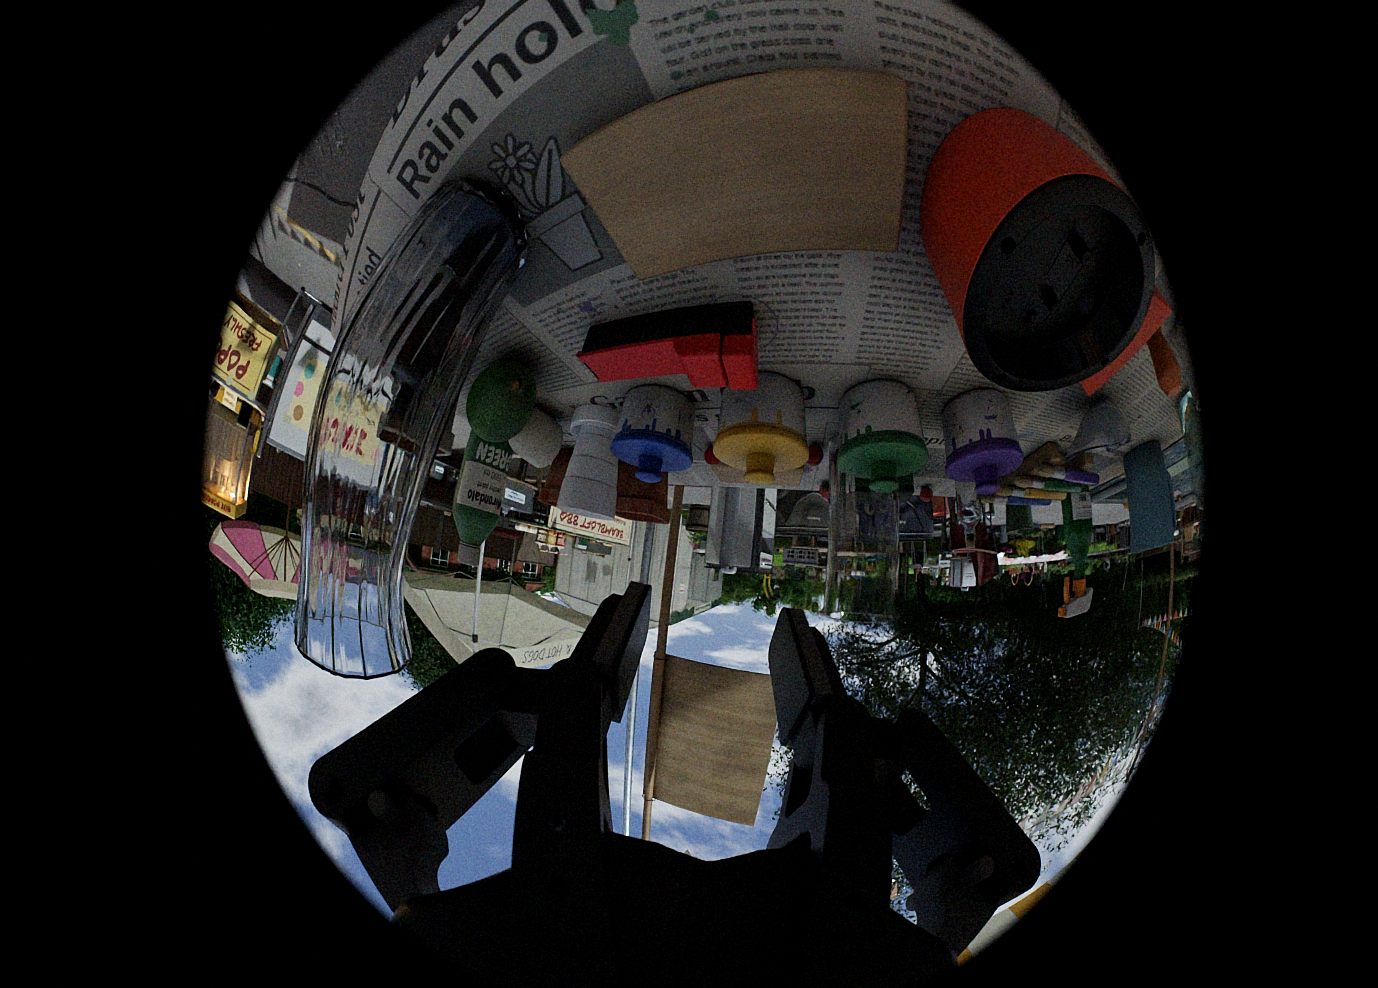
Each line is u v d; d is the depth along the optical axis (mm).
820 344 175
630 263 117
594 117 55
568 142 63
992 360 76
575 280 142
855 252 105
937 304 112
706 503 4571
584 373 242
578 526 3249
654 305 163
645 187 79
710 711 926
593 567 6064
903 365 170
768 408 202
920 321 129
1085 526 188
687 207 88
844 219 80
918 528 2048
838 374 200
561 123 54
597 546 4045
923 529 2028
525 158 64
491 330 178
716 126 54
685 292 151
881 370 182
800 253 115
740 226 94
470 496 311
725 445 221
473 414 195
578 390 271
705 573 9581
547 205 92
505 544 5139
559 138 60
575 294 153
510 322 173
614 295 155
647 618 91
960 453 168
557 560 6434
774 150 60
